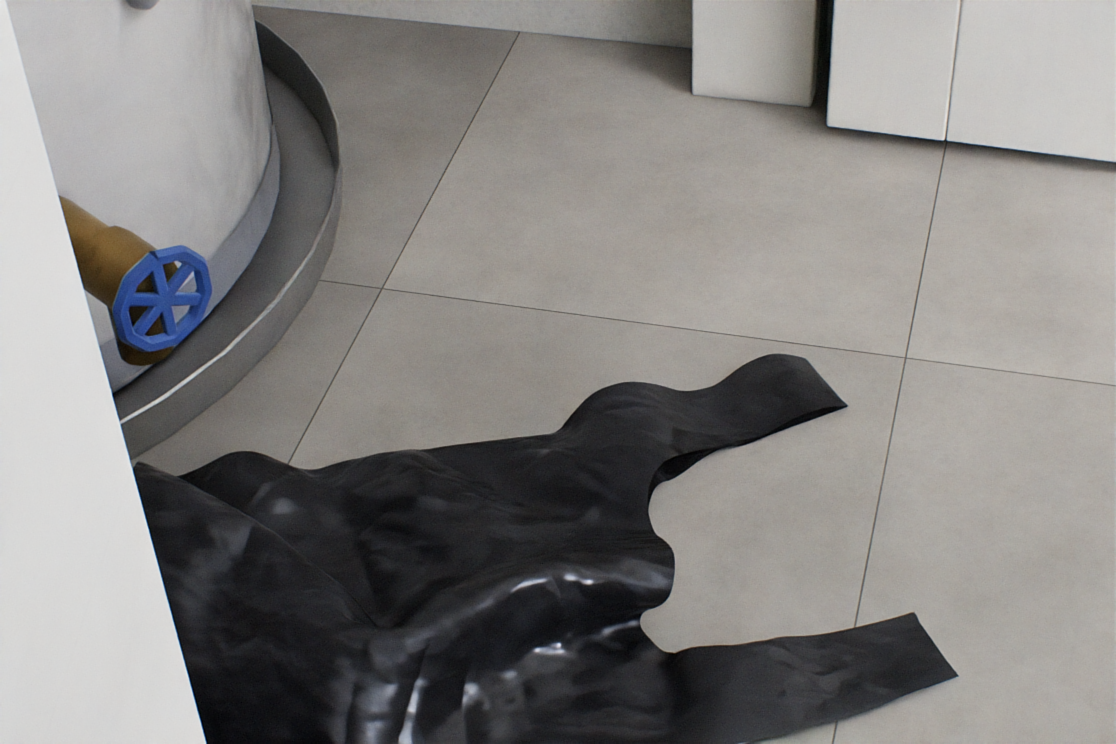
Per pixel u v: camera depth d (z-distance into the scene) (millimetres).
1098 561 898
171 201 982
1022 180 1140
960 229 1105
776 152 1174
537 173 1167
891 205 1126
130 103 927
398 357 1035
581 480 937
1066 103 1113
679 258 1094
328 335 1052
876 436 971
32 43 861
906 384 1001
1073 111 1115
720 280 1077
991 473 947
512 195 1149
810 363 1014
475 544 898
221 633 823
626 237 1112
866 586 892
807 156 1169
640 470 933
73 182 915
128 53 914
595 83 1244
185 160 983
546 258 1099
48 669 157
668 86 1238
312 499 939
